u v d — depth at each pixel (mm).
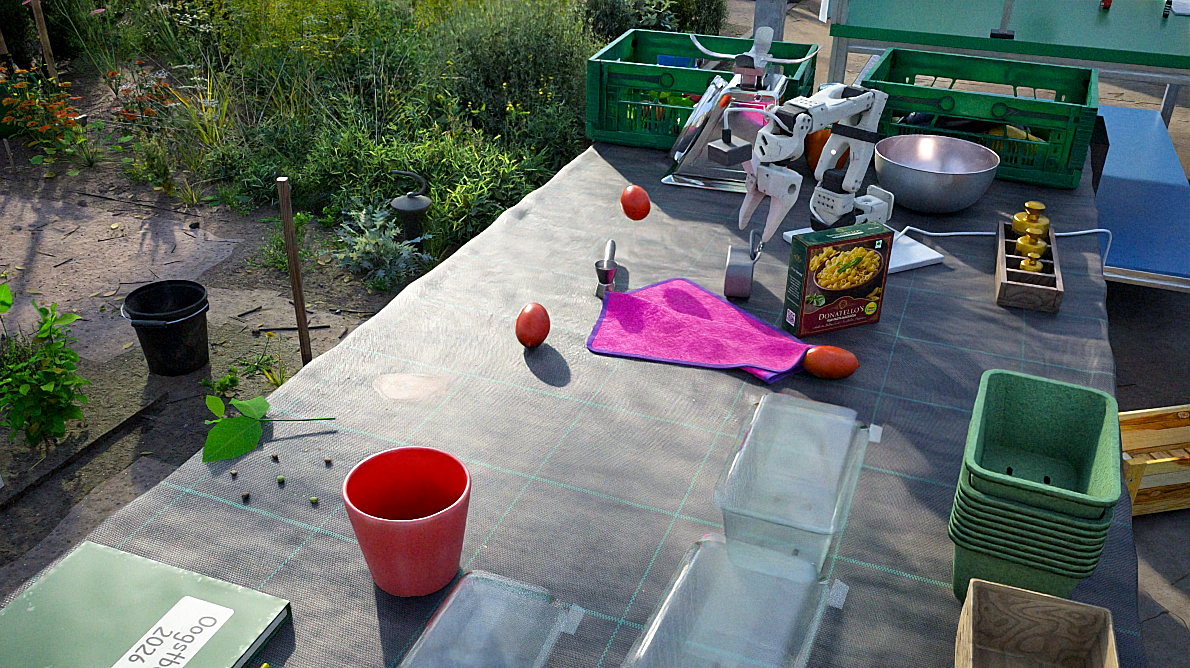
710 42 2093
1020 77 1986
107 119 4634
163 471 2299
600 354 1241
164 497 980
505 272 1445
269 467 1026
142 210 3673
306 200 3642
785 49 2053
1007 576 833
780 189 1313
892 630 841
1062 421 922
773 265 1481
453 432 1087
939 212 1652
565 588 879
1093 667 716
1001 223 1549
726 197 1723
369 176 3690
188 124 4168
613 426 1102
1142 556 2099
